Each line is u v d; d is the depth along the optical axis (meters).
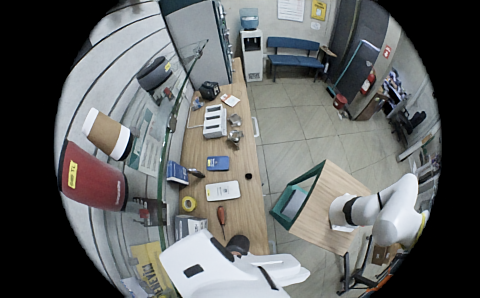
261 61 1.661
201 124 0.603
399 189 0.109
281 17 1.112
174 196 0.413
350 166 1.259
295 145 1.462
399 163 1.065
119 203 0.086
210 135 0.538
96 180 0.054
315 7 0.778
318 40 1.426
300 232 0.382
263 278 0.057
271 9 0.987
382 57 0.475
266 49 1.727
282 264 0.111
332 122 1.578
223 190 0.439
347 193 0.413
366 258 0.481
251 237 0.367
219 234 0.377
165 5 0.176
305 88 1.932
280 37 1.421
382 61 0.511
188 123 0.615
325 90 1.910
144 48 0.220
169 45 0.373
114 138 0.105
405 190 0.085
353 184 0.434
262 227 0.382
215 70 0.664
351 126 1.527
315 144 1.446
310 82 2.017
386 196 0.160
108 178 0.077
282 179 1.296
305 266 0.790
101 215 0.079
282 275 0.089
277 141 1.503
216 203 0.433
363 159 1.269
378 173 1.124
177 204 0.418
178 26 0.334
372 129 1.471
